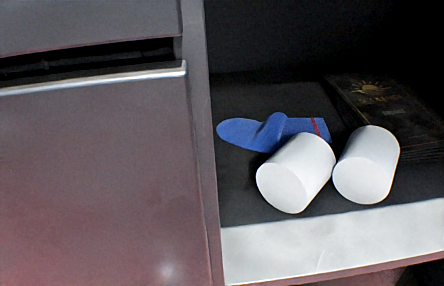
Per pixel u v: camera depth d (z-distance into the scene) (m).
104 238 0.270
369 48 0.802
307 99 0.695
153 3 0.172
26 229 0.256
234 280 0.389
